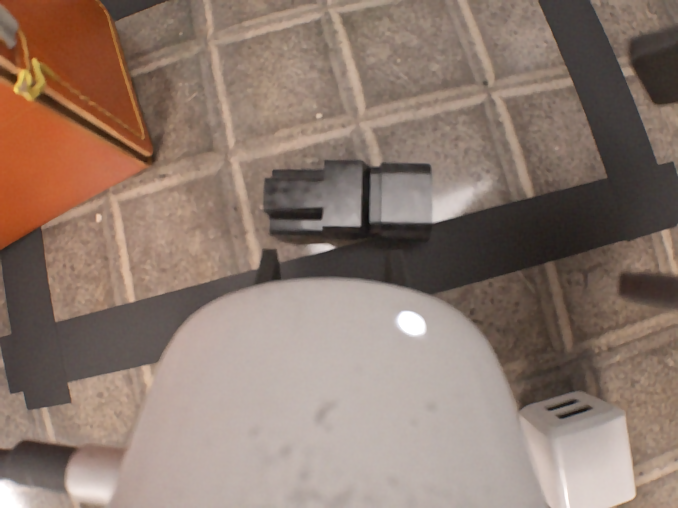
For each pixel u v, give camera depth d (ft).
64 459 0.198
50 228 0.524
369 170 0.431
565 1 0.518
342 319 0.204
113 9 0.551
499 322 0.485
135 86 0.537
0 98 0.265
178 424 0.170
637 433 0.463
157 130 0.528
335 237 0.467
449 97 0.513
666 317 0.474
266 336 0.197
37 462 0.194
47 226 0.525
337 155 0.513
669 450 0.458
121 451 0.207
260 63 0.530
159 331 0.503
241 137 0.521
